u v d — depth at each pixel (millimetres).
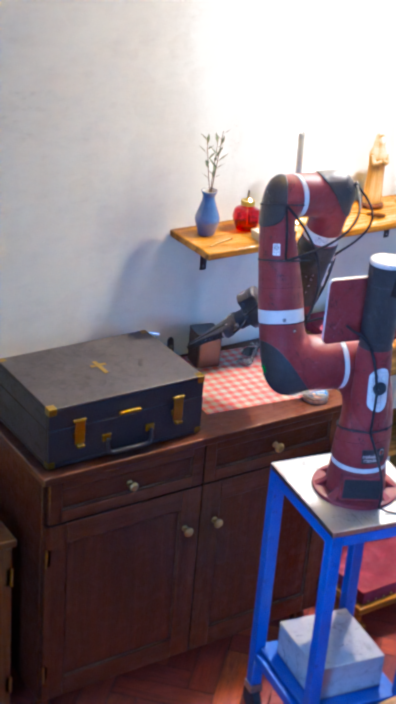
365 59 3678
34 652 3376
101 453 3190
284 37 3494
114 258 3493
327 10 3535
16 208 3266
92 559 3307
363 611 3827
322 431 3577
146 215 3491
